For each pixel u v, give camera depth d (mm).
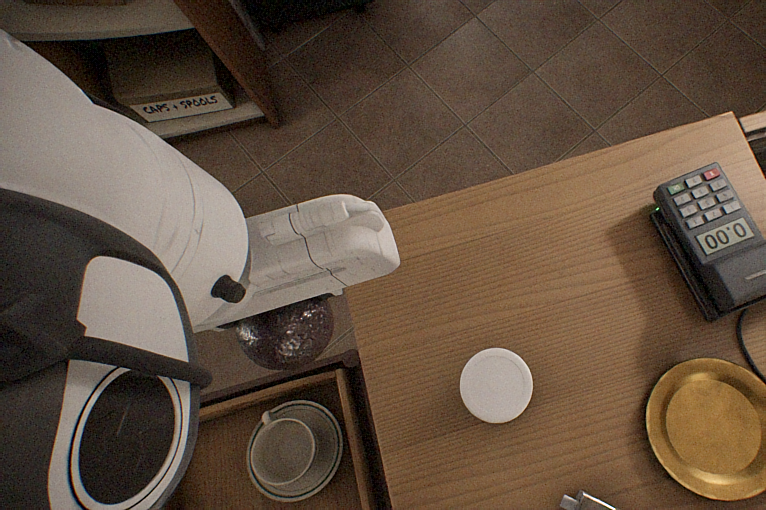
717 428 590
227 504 797
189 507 798
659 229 644
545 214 671
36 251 130
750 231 605
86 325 132
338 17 1884
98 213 166
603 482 582
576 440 595
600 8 1863
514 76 1801
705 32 1822
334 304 1600
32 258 129
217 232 227
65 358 120
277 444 796
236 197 1706
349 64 1832
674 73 1784
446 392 613
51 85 160
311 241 284
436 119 1765
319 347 390
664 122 1736
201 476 809
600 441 594
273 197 1703
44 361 112
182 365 150
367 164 1727
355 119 1773
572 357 620
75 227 141
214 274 231
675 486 580
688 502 575
